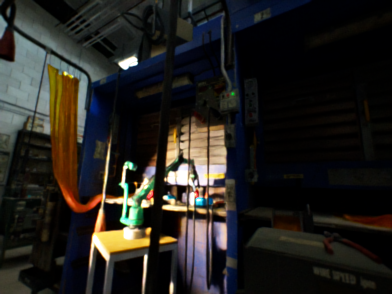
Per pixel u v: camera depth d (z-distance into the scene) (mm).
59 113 5459
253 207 1242
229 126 932
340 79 1238
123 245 1004
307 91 1324
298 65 1320
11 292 1945
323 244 427
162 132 342
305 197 1588
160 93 1801
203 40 1136
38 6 5174
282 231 551
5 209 4115
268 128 1414
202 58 1275
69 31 5873
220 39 1125
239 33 1076
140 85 1674
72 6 6007
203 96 1262
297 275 334
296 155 1286
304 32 1053
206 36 1163
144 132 2145
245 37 1102
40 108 5046
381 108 1142
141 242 1075
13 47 1101
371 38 1079
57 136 5034
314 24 975
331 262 319
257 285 362
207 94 1249
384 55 1137
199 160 1668
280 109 1432
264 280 358
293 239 457
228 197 885
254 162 1194
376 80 1159
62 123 5516
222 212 1026
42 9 5254
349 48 1126
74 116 5844
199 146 1697
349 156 1143
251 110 1151
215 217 1957
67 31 5822
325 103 1290
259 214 965
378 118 1118
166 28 1817
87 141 1670
